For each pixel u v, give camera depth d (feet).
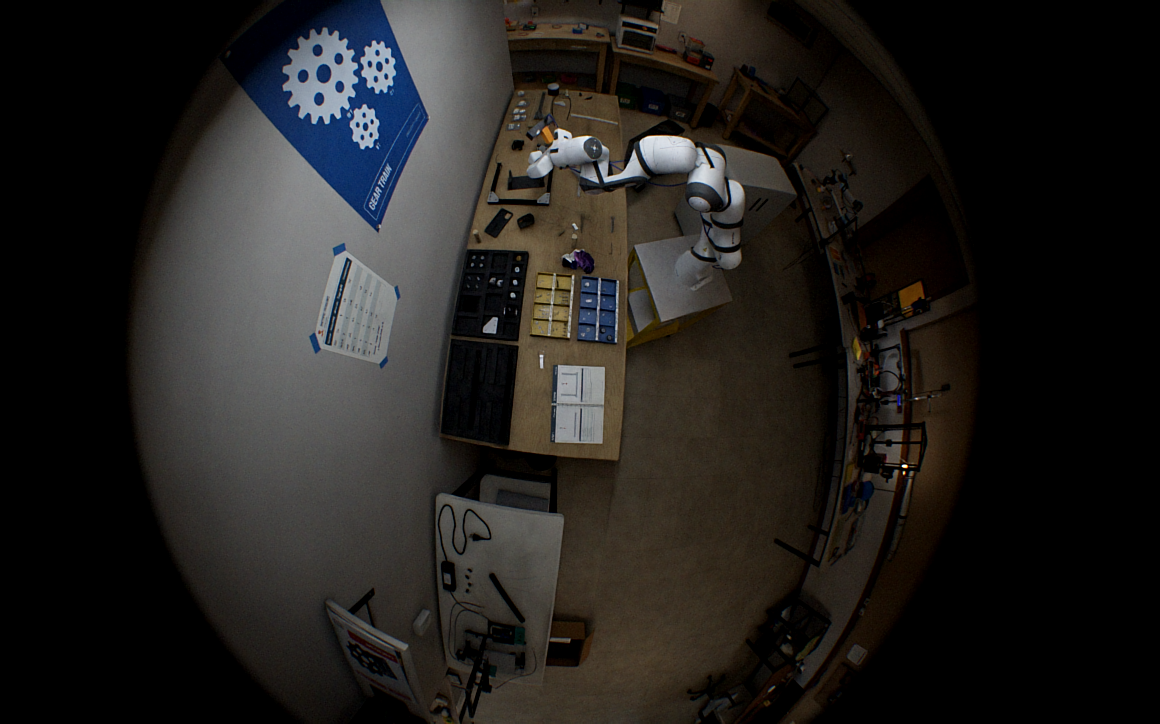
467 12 1.744
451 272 3.495
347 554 1.341
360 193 1.480
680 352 6.348
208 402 0.421
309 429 1.206
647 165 2.018
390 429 2.256
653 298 3.704
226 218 0.437
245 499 0.551
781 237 7.022
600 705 4.002
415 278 2.572
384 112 1.404
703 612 4.846
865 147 2.654
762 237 6.997
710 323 6.471
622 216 3.847
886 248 3.397
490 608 2.800
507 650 2.606
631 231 6.979
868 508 2.870
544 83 7.561
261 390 0.817
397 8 0.815
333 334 1.460
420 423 2.902
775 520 5.304
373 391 1.988
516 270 3.615
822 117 4.245
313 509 1.110
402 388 2.489
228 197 0.407
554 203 3.905
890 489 2.178
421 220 2.487
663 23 4.761
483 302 3.522
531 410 3.356
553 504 3.720
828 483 5.171
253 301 0.738
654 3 3.651
